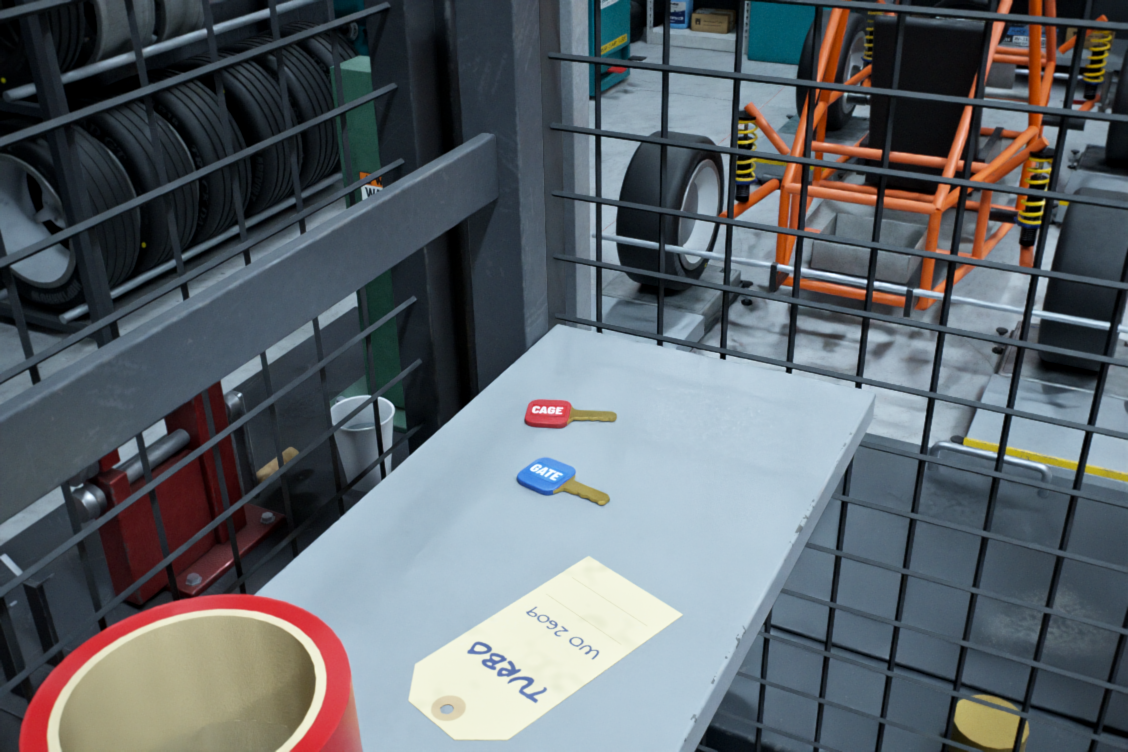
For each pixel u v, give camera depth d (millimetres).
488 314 763
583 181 1393
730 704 1220
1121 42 6400
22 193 4077
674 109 6133
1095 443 3118
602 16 6150
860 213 4173
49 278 3981
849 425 672
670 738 470
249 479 1575
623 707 485
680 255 3800
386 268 624
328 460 1706
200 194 4248
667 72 785
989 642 1284
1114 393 3340
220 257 642
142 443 624
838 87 731
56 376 450
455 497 618
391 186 624
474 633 525
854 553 1423
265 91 4423
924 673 1258
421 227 646
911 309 3383
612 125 5918
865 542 1441
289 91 4554
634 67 788
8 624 569
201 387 515
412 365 844
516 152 698
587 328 1494
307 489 1643
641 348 757
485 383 791
